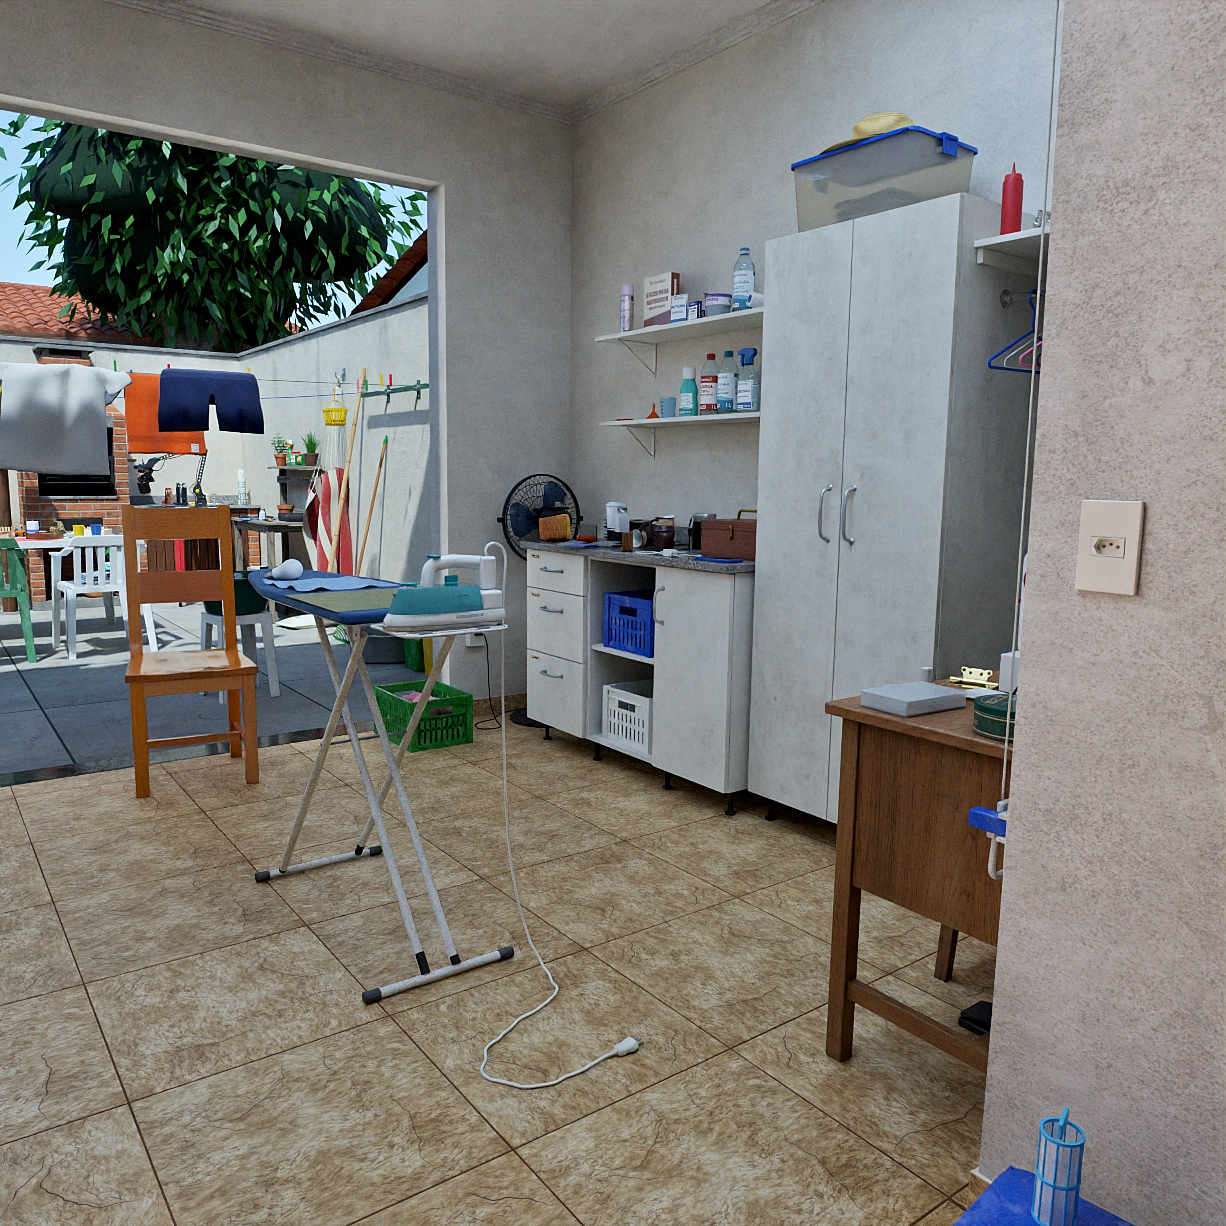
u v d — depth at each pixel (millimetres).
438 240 4453
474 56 4088
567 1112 1805
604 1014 2140
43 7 3383
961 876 1713
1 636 6876
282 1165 1652
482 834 3209
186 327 13042
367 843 3116
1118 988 1337
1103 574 1304
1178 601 1237
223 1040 2016
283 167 11867
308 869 2903
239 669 3612
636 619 3748
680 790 3688
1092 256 1291
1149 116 1219
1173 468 1230
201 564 8940
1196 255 1188
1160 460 1242
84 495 8683
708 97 3955
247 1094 1841
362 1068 1930
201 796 3541
